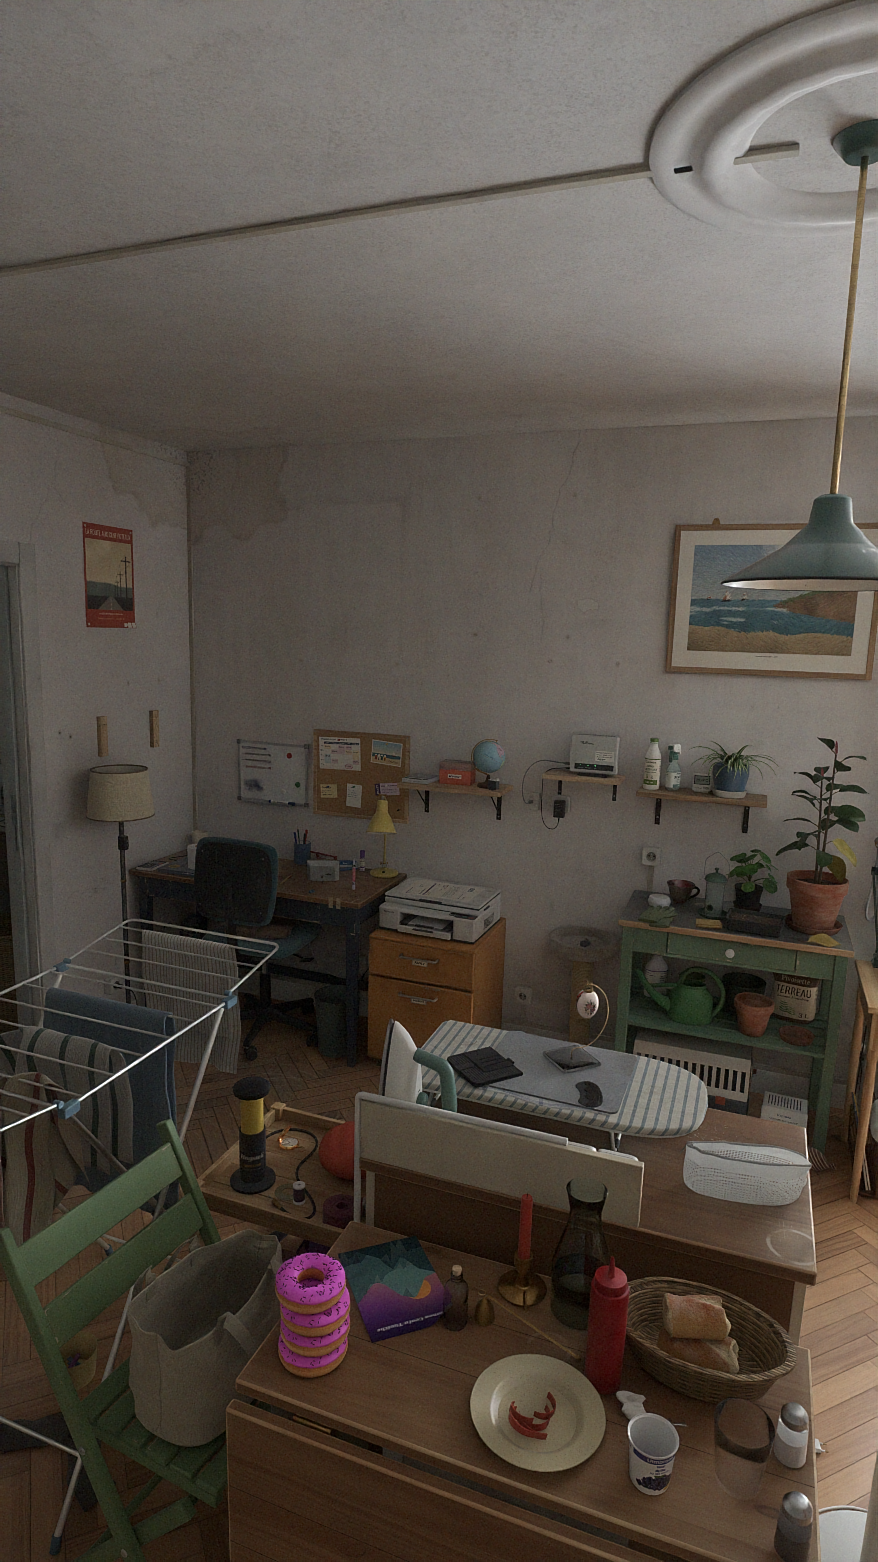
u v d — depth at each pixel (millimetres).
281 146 1445
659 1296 1380
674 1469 1141
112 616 3679
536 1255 1537
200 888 3655
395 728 3887
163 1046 2014
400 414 3244
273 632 4030
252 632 4070
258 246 1833
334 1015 3701
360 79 1260
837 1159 3101
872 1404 2091
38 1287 2396
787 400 2895
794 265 1848
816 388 2745
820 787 3118
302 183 1566
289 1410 1234
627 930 3218
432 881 3817
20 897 3416
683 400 2938
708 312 2135
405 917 3631
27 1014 3504
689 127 1339
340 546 3844
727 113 1289
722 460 3242
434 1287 1453
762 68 1192
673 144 1385
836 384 2695
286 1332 1270
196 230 1764
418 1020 3532
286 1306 1246
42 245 1848
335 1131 2050
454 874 3896
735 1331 1338
